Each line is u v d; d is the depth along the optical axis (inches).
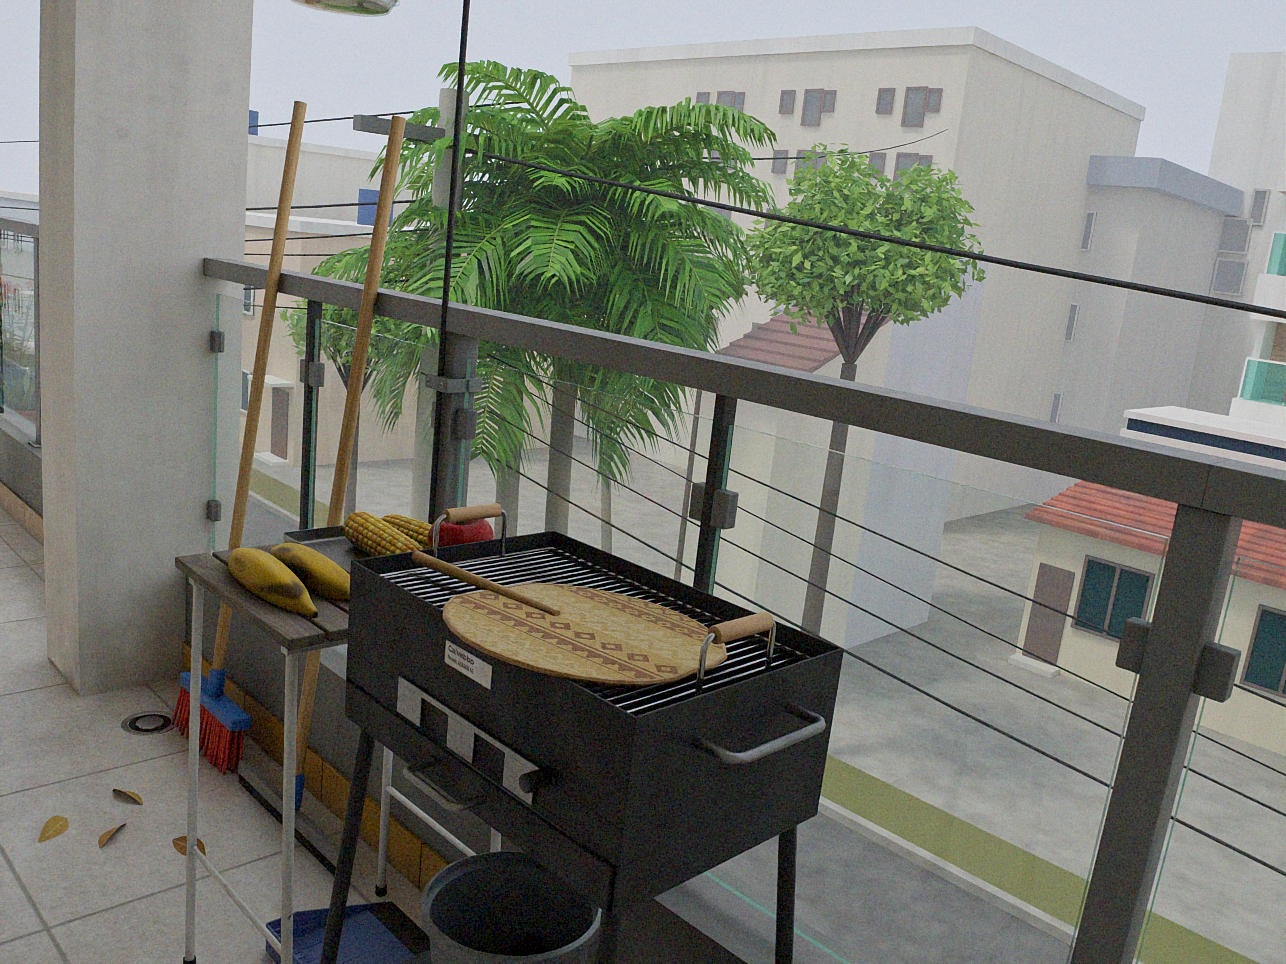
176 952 59.54
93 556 86.46
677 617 41.08
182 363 88.06
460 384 63.61
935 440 40.59
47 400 87.99
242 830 72.24
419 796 67.42
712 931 50.26
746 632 34.57
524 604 39.61
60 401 85.36
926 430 40.83
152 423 87.44
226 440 92.36
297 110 75.32
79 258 80.49
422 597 40.88
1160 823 36.36
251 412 78.26
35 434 133.11
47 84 82.09
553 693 33.62
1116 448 35.68
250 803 75.65
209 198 86.44
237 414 92.52
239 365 91.62
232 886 66.10
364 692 42.22
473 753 36.94
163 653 92.67
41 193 85.07
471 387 64.23
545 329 56.53
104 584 87.62
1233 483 33.10
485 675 36.15
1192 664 34.74
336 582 49.42
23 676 90.68
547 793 34.28
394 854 69.75
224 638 80.72
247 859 69.07
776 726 36.42
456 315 62.19
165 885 65.34
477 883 48.42
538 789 33.63
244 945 60.86
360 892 67.09
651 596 45.18
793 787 38.22
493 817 36.37
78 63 77.18
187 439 89.87
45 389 88.17
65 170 80.22
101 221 80.98
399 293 68.76
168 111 82.54
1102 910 37.56
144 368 85.94
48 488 89.82
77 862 66.44
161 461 88.71
